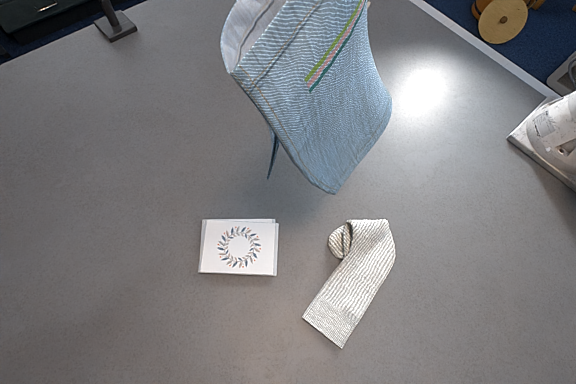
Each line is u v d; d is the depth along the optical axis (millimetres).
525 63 1963
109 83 598
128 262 469
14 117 553
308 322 452
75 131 551
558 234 539
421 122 614
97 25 639
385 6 746
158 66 623
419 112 624
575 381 448
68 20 1791
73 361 414
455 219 536
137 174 527
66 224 485
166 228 494
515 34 1963
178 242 486
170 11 687
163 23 671
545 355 459
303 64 204
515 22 1936
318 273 483
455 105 638
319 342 444
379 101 354
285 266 483
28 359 411
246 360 429
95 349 421
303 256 492
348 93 282
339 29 208
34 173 514
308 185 542
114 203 504
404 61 678
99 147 542
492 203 554
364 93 314
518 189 569
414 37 710
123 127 561
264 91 196
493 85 668
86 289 450
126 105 580
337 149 334
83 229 484
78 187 510
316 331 450
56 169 520
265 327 447
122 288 454
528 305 486
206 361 425
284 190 535
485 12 1945
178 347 429
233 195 524
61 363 412
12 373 404
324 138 294
